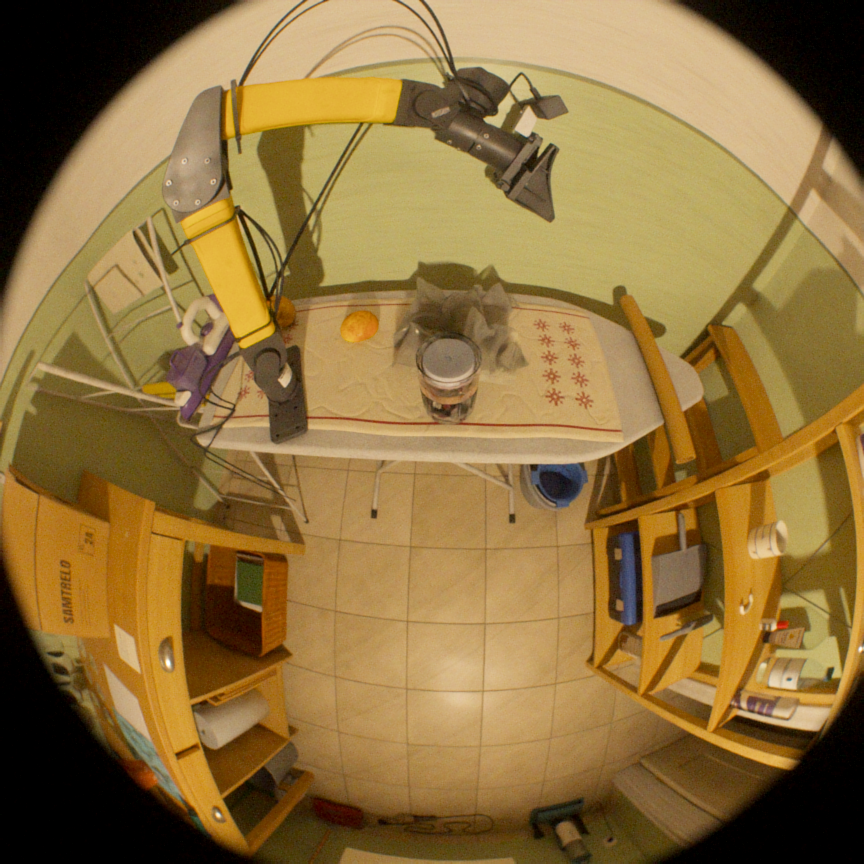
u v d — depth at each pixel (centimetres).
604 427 42.8
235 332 27.7
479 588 107.8
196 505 94.4
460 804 52.3
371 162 35.0
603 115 23.2
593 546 115.0
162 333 64.3
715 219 33.4
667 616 62.2
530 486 104.9
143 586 27.0
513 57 16.3
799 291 29.3
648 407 45.0
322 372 46.4
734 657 27.7
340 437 41.2
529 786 57.7
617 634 88.1
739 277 43.8
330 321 52.0
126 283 32.2
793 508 35.7
